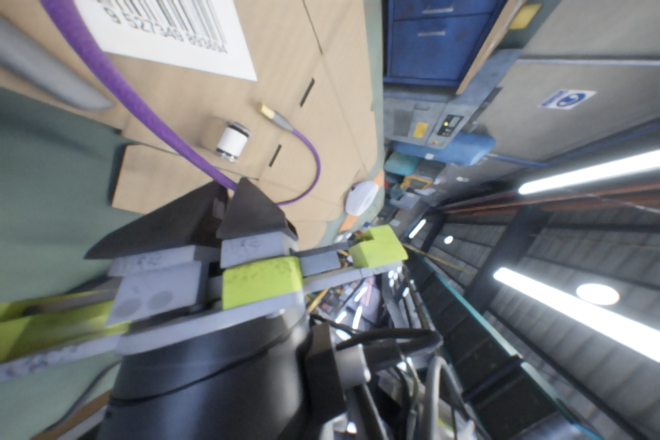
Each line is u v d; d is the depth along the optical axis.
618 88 1.028
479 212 4.797
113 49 0.057
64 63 0.052
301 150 0.168
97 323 0.055
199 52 0.073
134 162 0.078
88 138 0.066
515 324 2.692
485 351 1.267
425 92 1.210
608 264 1.996
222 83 0.086
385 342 0.053
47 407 0.123
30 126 0.055
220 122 0.096
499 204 3.386
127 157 0.076
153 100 0.071
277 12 0.086
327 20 0.109
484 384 1.097
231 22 0.075
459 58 0.888
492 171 2.521
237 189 0.072
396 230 7.286
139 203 0.090
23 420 0.115
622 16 0.774
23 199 0.063
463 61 0.894
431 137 1.612
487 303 3.210
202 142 0.095
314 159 0.197
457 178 3.256
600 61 0.927
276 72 0.104
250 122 0.110
